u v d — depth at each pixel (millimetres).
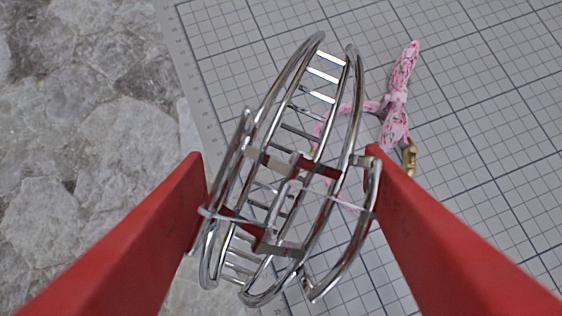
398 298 187
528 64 233
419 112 220
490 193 206
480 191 206
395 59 231
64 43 231
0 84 221
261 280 188
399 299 187
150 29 236
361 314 184
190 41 231
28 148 209
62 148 210
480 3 247
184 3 240
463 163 211
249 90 221
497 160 212
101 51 230
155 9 238
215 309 186
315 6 242
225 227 199
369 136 214
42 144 210
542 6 247
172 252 71
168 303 186
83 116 216
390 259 193
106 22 237
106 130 214
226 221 200
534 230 200
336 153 210
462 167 210
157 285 63
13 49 229
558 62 234
